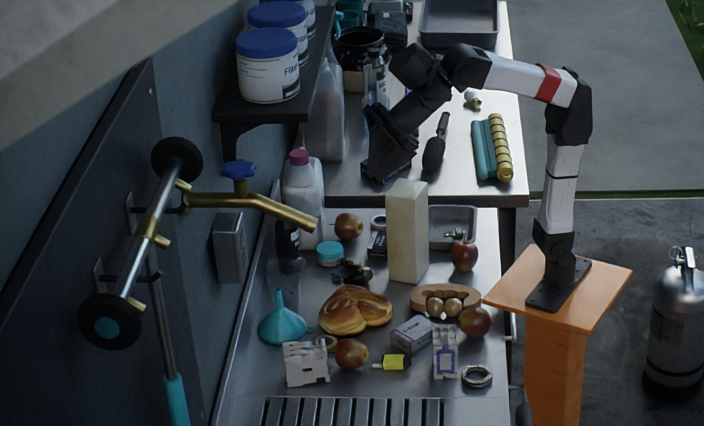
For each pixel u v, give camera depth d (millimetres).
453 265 2461
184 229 1786
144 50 400
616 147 4733
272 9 2130
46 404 1054
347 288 2308
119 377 1309
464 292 2334
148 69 1477
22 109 402
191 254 1815
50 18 376
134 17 378
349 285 2323
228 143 2043
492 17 3752
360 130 3041
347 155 2916
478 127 2986
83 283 1190
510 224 2779
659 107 5066
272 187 2614
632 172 4540
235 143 2043
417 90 2026
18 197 1067
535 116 5002
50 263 1088
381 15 3620
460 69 2000
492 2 3800
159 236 1303
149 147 1480
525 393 2154
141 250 1256
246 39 2000
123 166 1356
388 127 2033
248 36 2012
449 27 3678
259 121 1977
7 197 1040
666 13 6101
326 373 2093
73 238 1162
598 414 3254
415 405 2046
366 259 2485
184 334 1651
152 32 392
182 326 1640
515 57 5584
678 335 3176
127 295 1184
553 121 2144
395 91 3256
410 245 2355
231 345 2081
